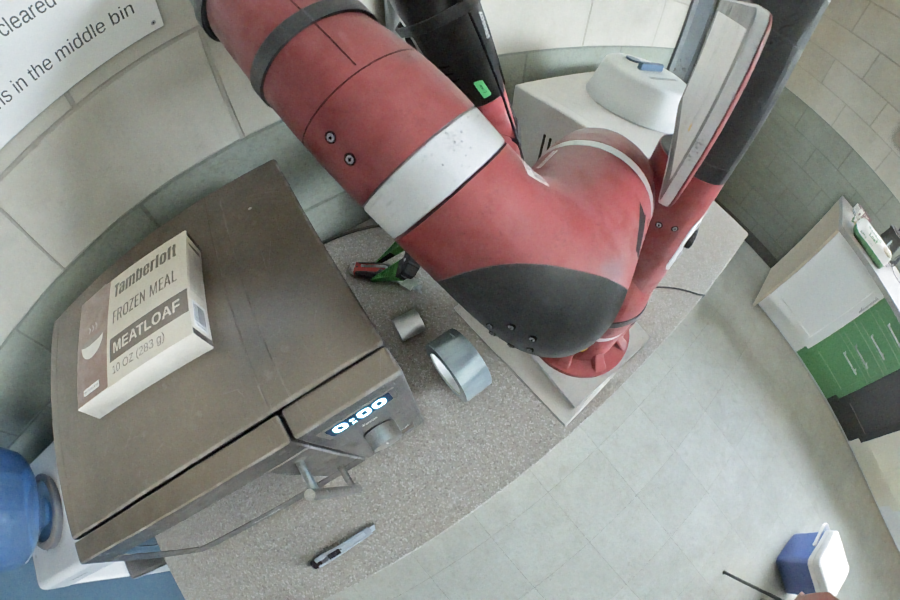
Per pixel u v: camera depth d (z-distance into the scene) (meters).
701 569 1.015
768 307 1.682
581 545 1.137
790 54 0.112
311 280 0.313
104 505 0.175
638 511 1.197
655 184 0.285
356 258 0.682
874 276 0.823
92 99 0.190
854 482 1.050
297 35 0.133
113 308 0.249
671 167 0.215
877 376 0.917
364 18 0.150
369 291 0.644
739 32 0.105
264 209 0.361
